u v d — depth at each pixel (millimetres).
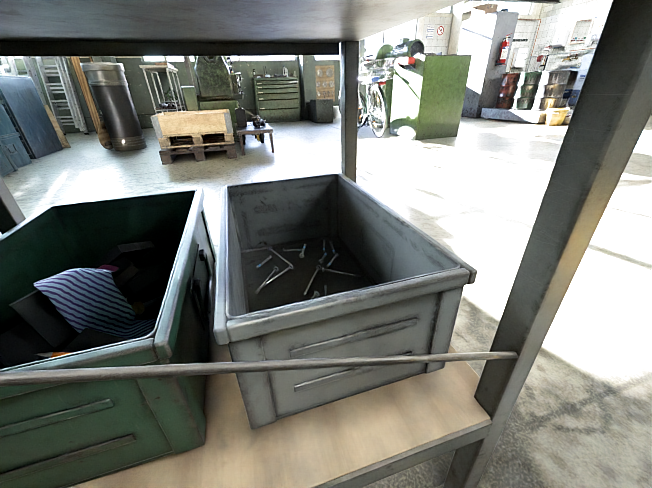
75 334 491
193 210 554
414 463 369
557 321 944
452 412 398
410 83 3915
